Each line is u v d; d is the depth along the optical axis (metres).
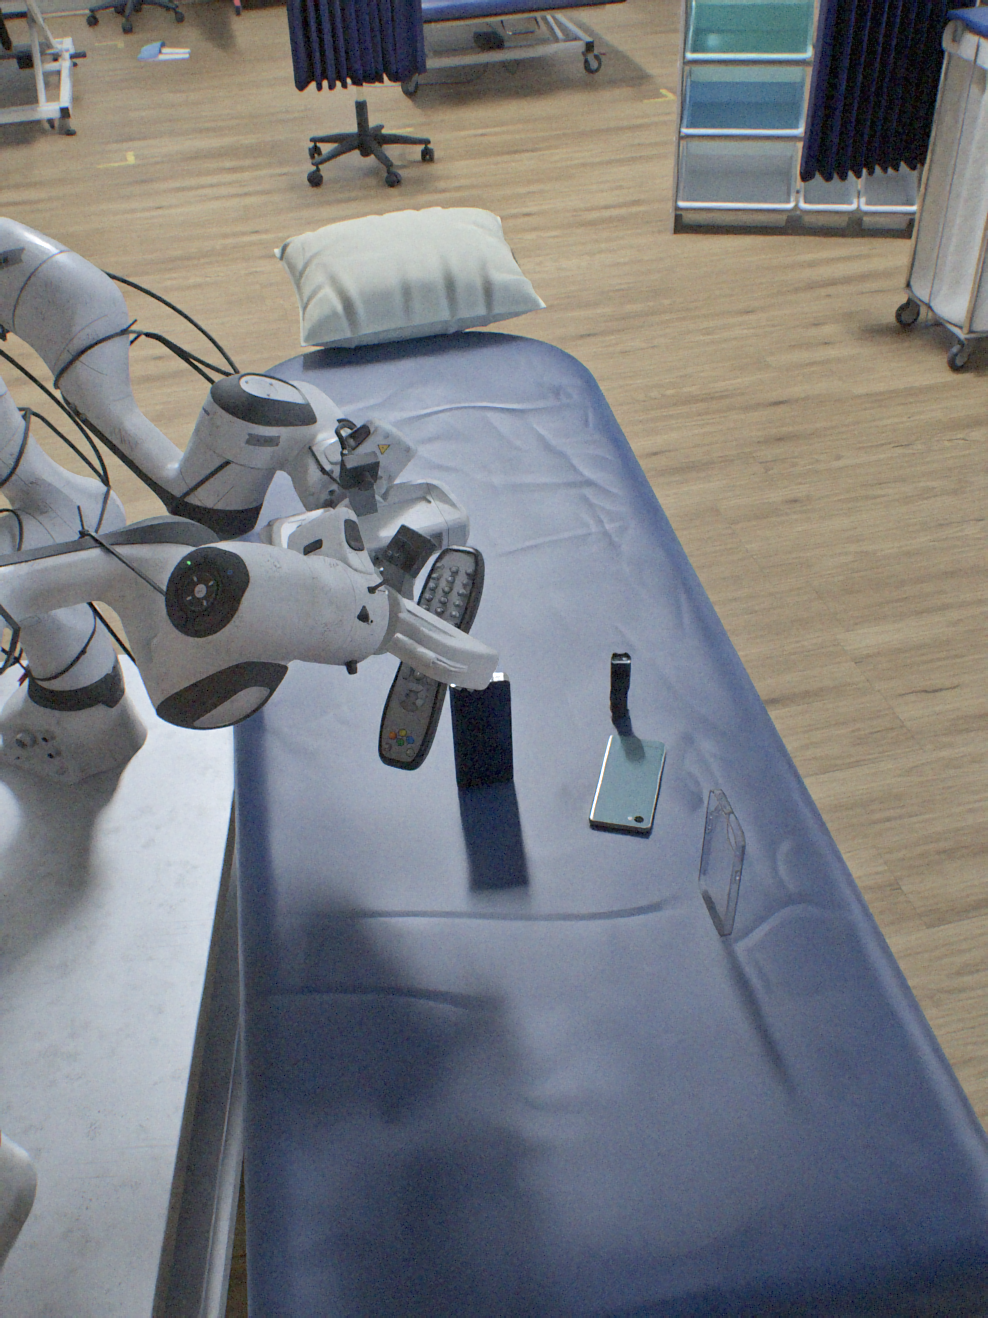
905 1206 1.077
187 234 4.705
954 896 2.183
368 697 1.611
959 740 2.477
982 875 2.216
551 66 6.219
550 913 1.331
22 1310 1.220
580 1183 1.104
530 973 1.274
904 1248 1.051
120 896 1.614
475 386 2.246
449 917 1.332
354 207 4.848
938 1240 1.054
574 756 1.510
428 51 5.936
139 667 1.024
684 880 1.358
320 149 5.266
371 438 1.301
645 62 6.205
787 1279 1.036
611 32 6.664
